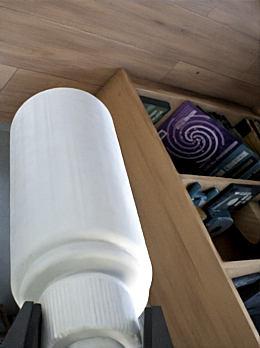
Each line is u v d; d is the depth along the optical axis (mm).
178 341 1715
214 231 2144
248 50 2151
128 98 1918
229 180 1956
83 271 168
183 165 2410
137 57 1942
